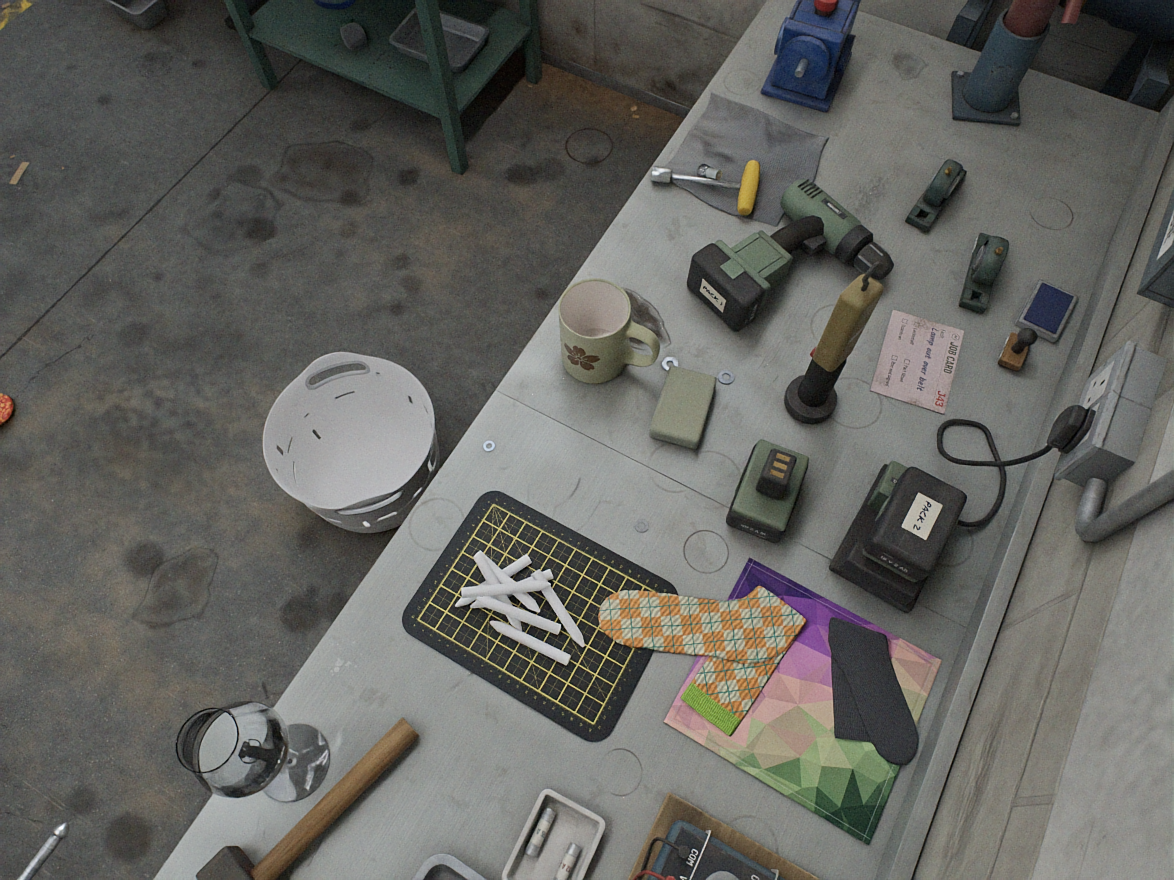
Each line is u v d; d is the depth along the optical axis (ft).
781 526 3.436
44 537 6.782
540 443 3.823
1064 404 3.710
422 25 6.917
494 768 3.221
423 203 8.254
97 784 5.965
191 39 9.317
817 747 3.229
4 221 8.217
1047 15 4.143
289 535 6.761
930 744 3.164
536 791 3.183
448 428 7.165
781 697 3.311
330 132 8.683
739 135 4.627
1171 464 2.549
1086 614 2.608
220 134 8.689
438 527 3.652
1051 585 3.003
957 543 3.590
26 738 6.108
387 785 3.199
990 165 4.513
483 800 3.172
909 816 3.005
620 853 3.088
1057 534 3.197
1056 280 4.180
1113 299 3.949
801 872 3.010
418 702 3.331
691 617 3.449
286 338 7.585
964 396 3.901
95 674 6.300
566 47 8.757
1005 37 4.272
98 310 7.744
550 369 3.994
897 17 6.706
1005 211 4.374
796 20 4.423
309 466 6.787
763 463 3.558
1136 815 1.863
